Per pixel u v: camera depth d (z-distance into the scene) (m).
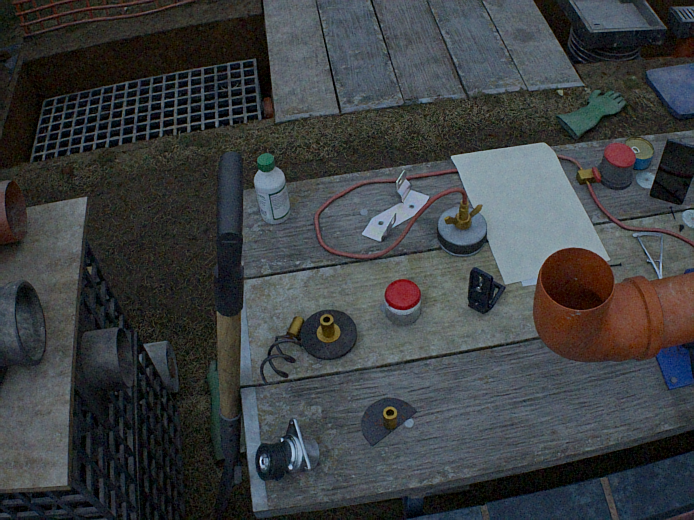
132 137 2.933
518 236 1.408
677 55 3.165
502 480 1.785
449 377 1.235
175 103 3.032
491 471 1.128
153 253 2.277
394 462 1.147
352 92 2.688
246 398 1.226
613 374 1.219
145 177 2.482
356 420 1.195
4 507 1.106
